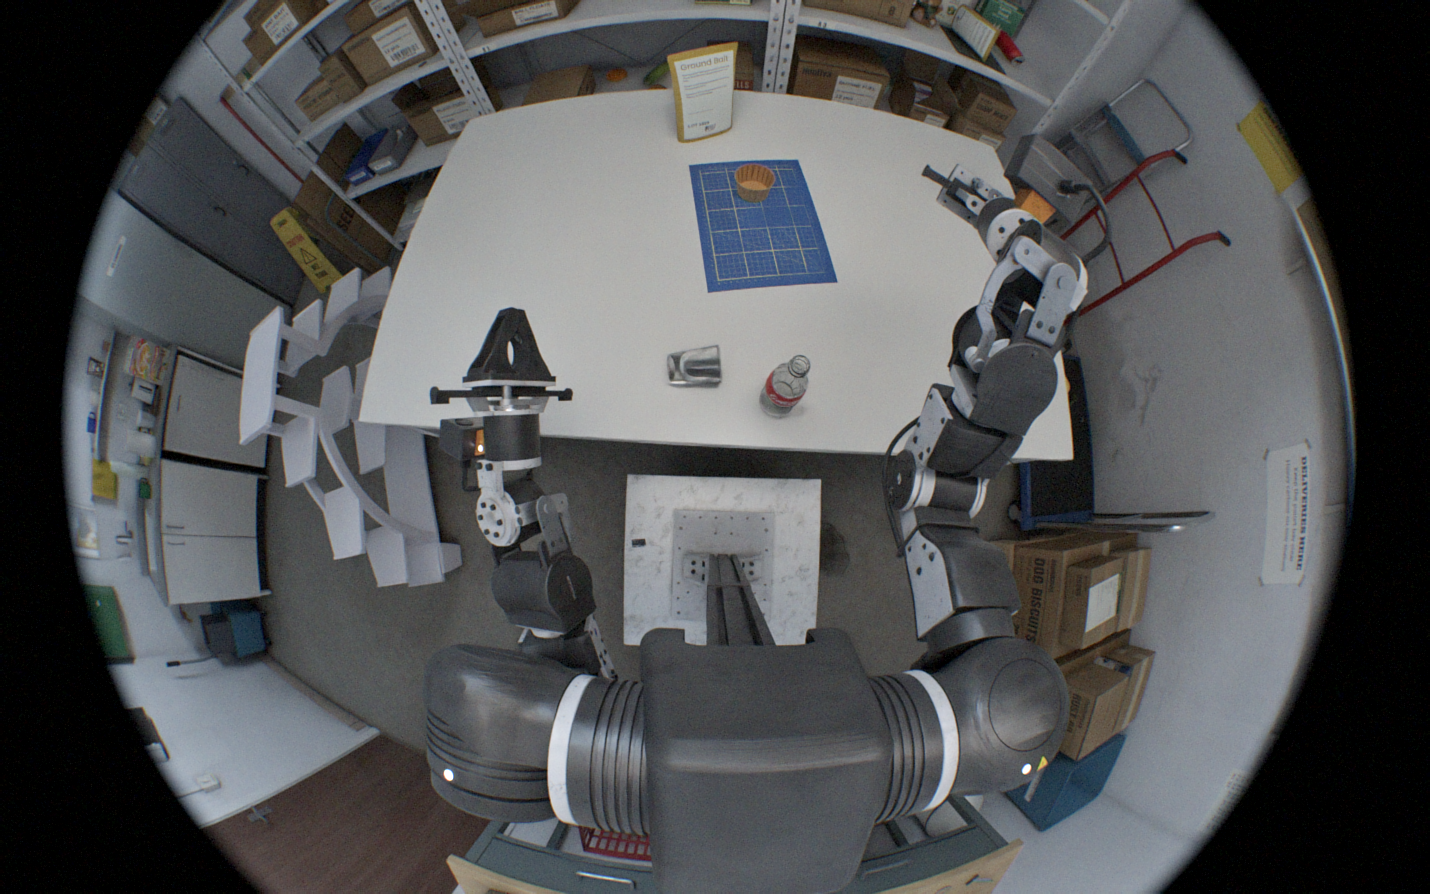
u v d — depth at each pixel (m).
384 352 0.611
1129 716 0.581
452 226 0.658
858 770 0.111
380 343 0.615
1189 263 0.587
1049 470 1.188
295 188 1.194
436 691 0.146
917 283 0.625
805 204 0.649
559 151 0.686
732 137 0.685
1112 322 1.093
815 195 0.656
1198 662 0.408
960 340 0.286
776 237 0.635
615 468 1.373
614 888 0.438
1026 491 1.189
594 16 0.627
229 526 0.987
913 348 0.603
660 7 0.628
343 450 1.385
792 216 0.643
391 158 0.984
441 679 0.150
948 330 0.609
